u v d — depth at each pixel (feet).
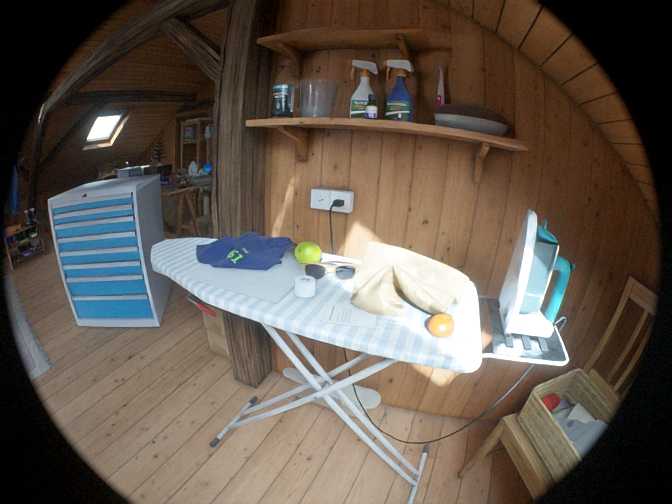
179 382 4.441
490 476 2.748
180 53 10.968
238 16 2.663
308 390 4.676
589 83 1.516
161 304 6.366
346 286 2.342
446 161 3.012
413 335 1.747
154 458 2.772
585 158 2.293
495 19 1.864
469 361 1.492
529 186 2.717
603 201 2.328
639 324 1.687
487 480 2.691
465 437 3.600
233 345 4.428
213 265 2.504
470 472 2.914
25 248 7.737
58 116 8.372
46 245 9.700
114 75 9.172
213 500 2.399
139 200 5.041
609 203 2.289
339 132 3.344
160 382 4.322
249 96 3.138
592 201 2.404
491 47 2.311
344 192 3.422
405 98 2.553
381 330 1.796
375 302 2.031
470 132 2.231
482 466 2.972
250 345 4.322
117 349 4.836
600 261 2.532
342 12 2.748
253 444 3.490
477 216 3.069
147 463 2.636
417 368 3.982
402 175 3.250
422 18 2.466
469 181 2.983
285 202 3.907
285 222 4.004
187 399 4.103
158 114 15.541
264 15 2.810
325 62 3.085
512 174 2.760
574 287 2.781
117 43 3.518
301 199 3.806
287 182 3.803
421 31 2.083
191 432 3.462
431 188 3.175
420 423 4.005
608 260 2.471
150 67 10.555
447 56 2.566
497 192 2.894
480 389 3.708
